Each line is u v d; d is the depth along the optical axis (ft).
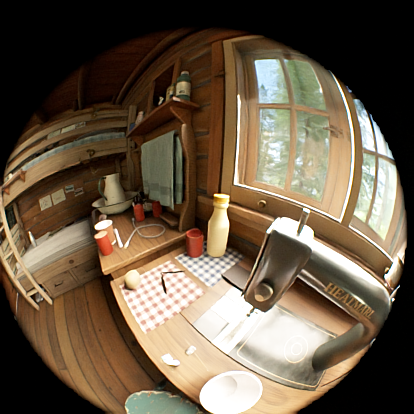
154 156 1.779
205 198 1.530
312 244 0.305
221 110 0.971
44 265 1.729
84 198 4.255
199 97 1.083
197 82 0.953
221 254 1.356
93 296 2.810
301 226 0.334
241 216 1.254
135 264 1.397
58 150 1.280
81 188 3.922
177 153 1.534
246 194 1.235
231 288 1.008
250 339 0.603
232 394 0.243
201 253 1.366
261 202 1.070
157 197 2.123
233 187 1.316
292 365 0.327
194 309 0.843
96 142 2.014
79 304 2.347
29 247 1.754
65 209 3.623
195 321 0.747
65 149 1.454
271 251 0.395
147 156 1.983
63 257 2.323
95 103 2.250
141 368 1.405
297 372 0.253
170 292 0.963
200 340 0.627
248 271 1.159
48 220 2.927
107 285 3.341
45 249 1.881
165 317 0.759
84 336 1.539
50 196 2.699
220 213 1.152
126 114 2.136
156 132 2.039
